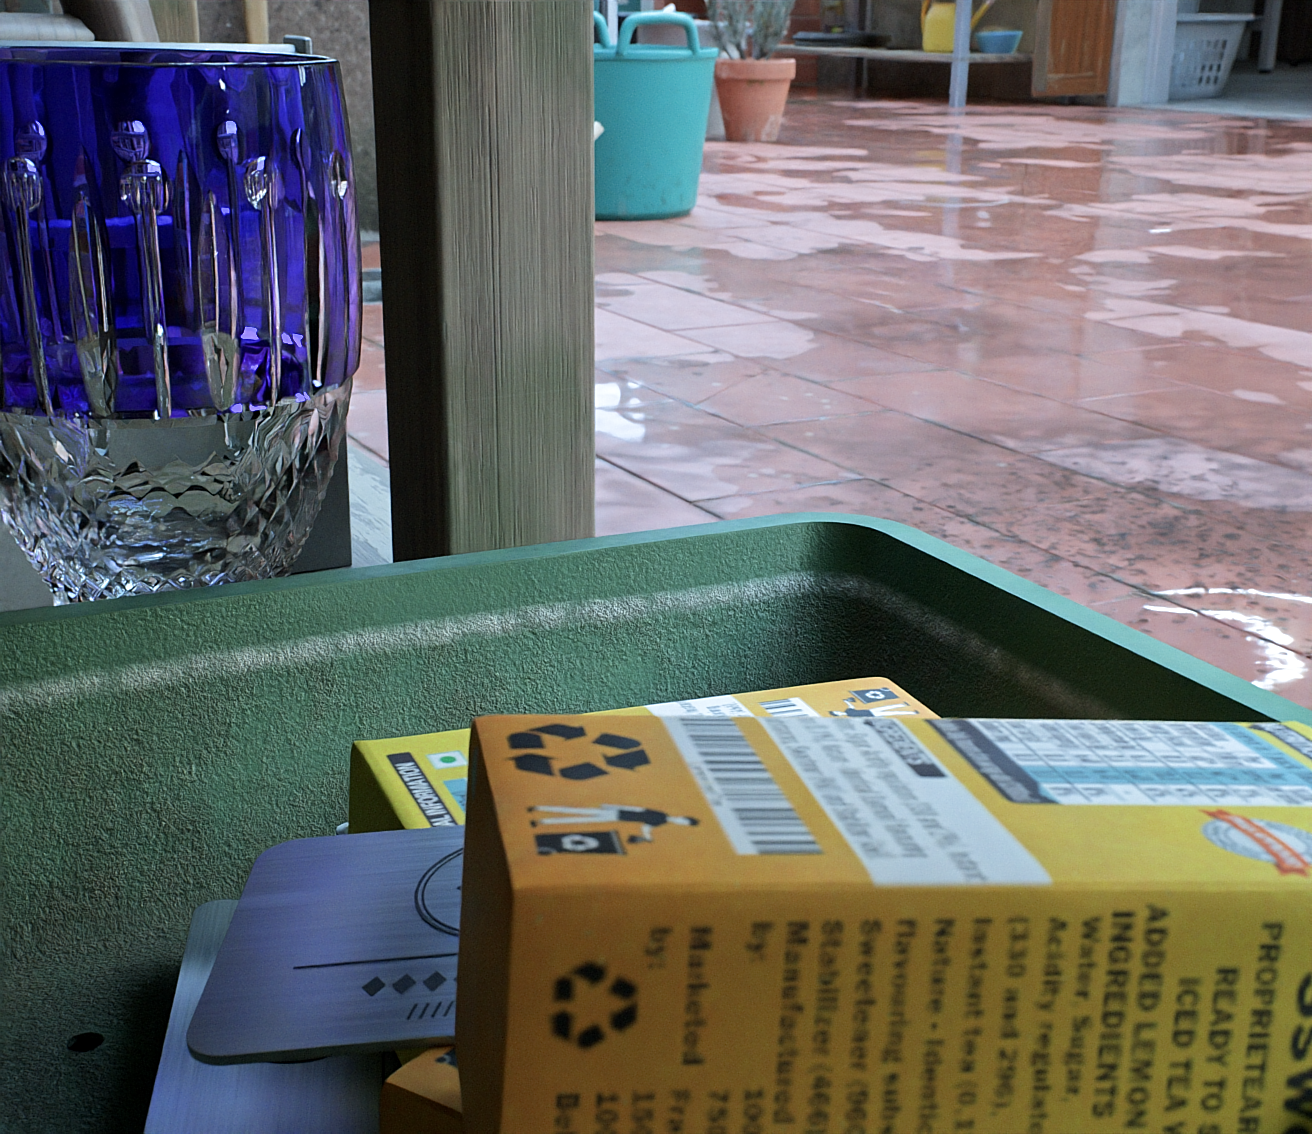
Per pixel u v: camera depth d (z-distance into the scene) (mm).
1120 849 174
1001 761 198
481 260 557
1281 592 1041
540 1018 158
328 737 352
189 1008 292
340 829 308
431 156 543
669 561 383
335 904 251
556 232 567
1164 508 1210
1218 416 1477
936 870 165
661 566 383
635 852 164
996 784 190
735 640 390
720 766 189
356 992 231
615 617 378
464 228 552
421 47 538
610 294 2056
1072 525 1168
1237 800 191
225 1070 277
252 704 346
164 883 339
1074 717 331
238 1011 230
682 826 171
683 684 385
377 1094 277
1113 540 1131
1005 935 165
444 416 566
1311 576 1071
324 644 352
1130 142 4261
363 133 2410
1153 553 1111
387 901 250
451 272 554
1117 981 168
